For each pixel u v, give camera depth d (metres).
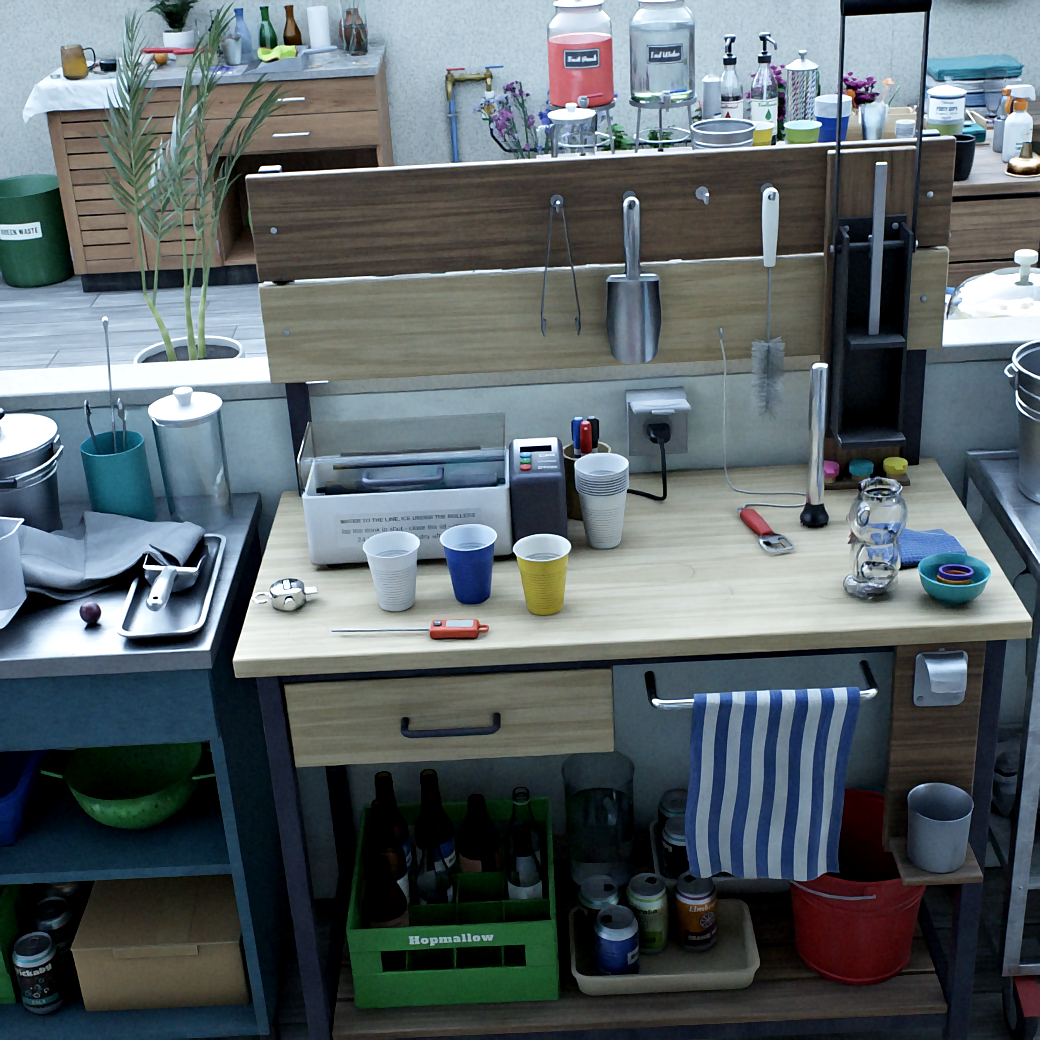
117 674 2.037
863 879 2.443
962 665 1.965
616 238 2.198
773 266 2.178
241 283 6.050
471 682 2.028
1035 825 2.383
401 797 2.682
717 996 2.319
